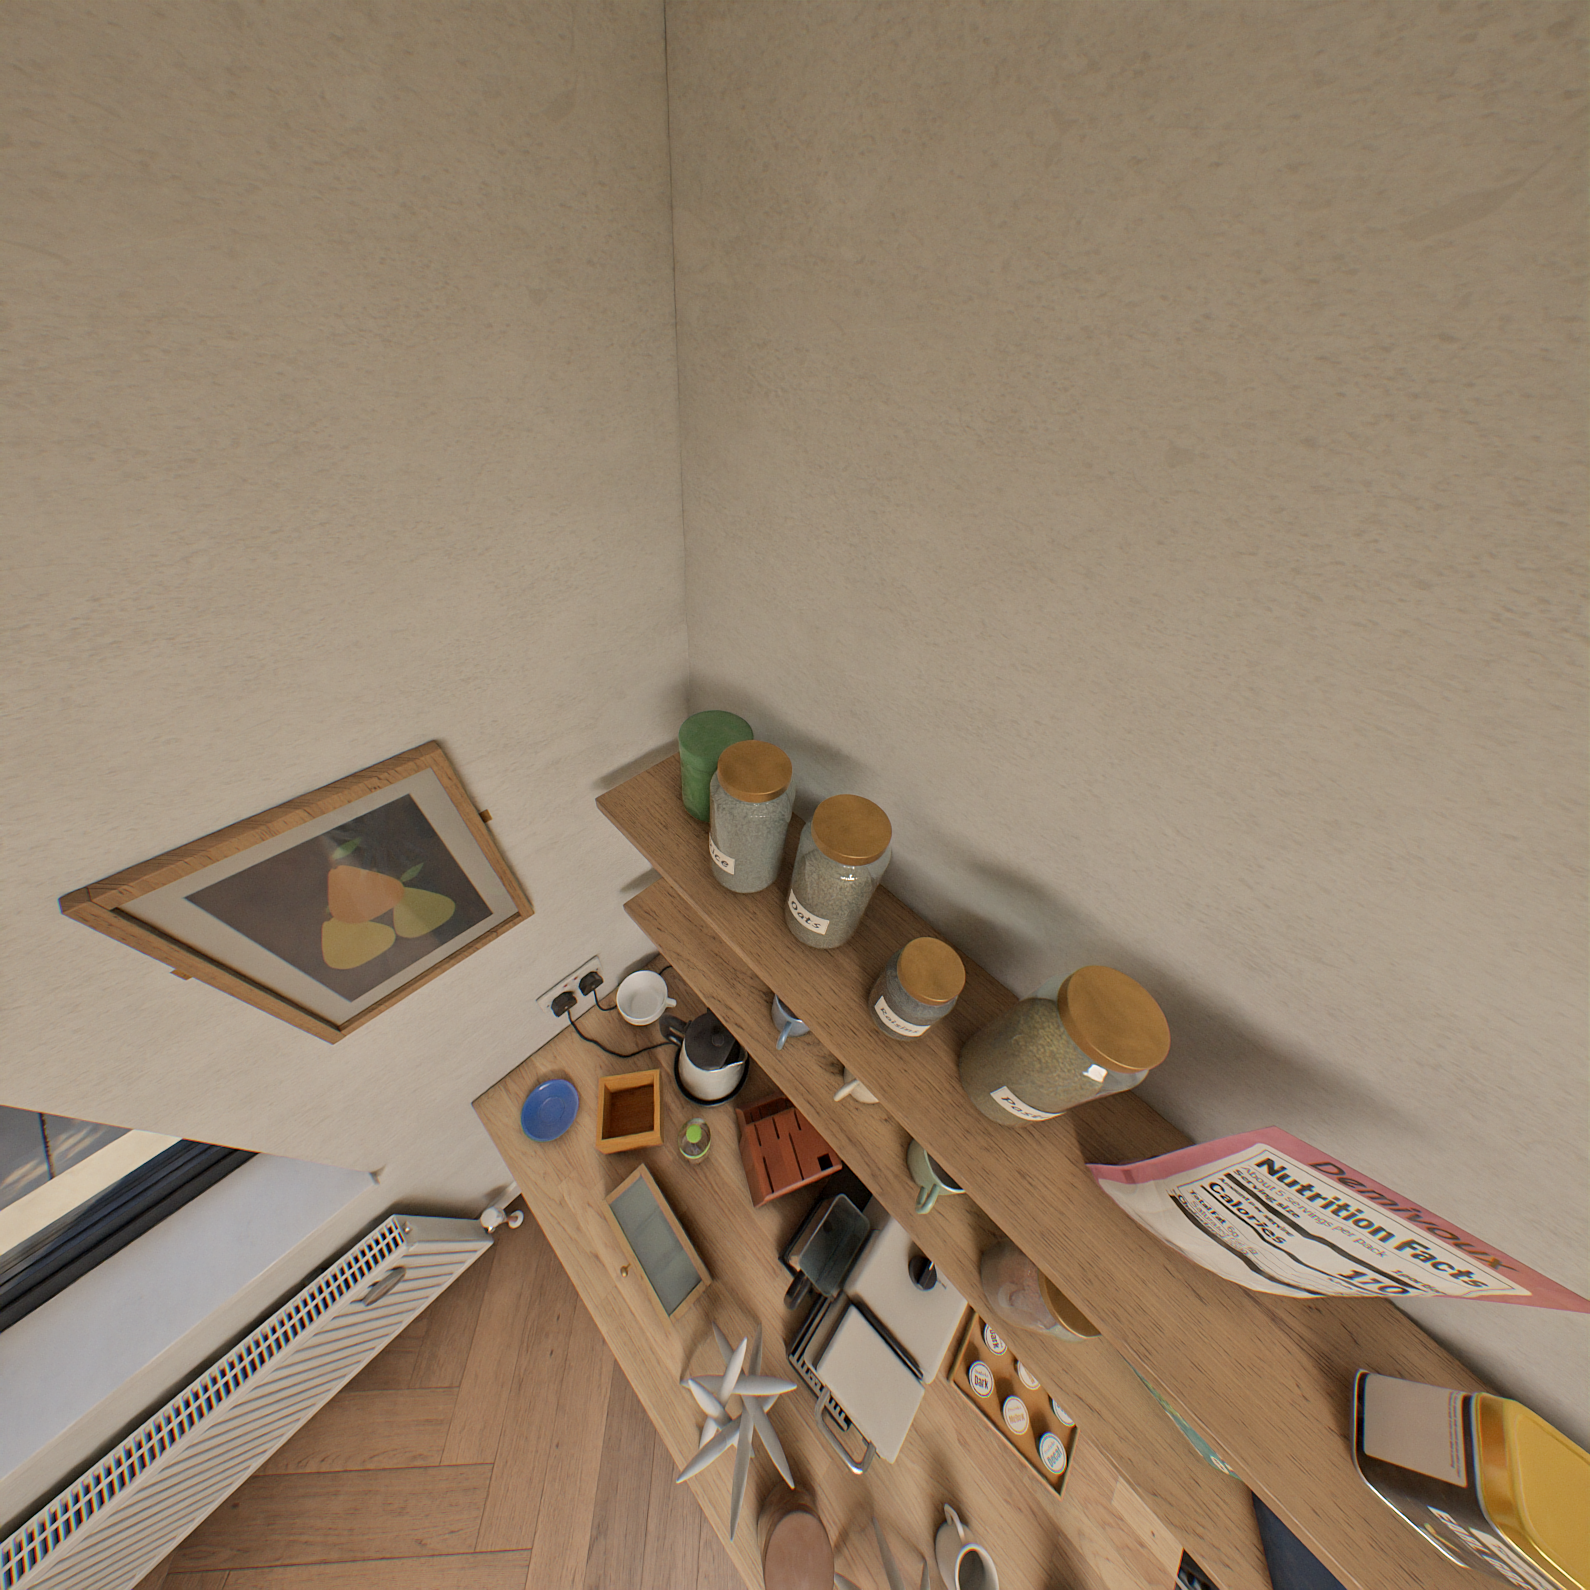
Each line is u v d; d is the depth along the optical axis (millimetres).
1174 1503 602
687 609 742
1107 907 497
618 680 735
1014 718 467
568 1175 1087
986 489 389
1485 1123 367
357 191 332
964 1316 1012
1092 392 319
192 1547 1256
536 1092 1162
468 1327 1539
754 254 423
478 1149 1333
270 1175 1006
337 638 465
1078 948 547
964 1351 969
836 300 396
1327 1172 349
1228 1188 396
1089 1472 900
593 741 770
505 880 778
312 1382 1180
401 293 371
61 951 455
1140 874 456
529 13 339
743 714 776
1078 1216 502
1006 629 431
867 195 350
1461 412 235
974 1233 744
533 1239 1679
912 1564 819
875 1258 843
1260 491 291
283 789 507
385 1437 1393
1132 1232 498
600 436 525
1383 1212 347
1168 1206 445
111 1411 886
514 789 716
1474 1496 351
